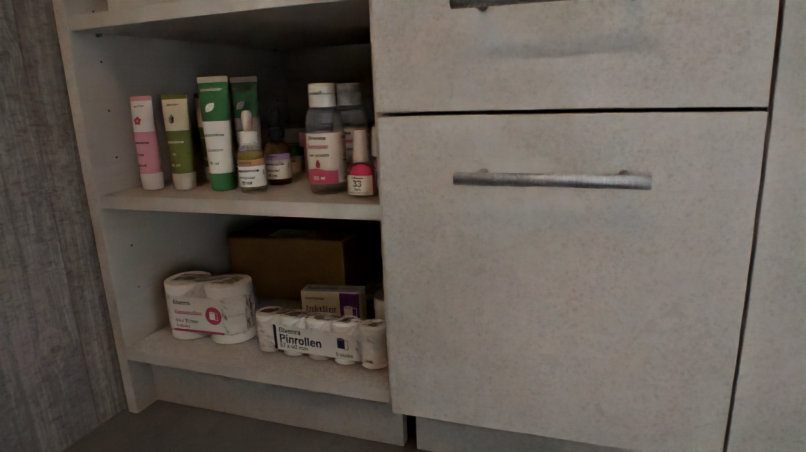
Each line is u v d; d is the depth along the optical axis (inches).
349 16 26.58
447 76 20.32
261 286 37.95
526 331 21.92
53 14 27.04
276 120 29.02
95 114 28.32
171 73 33.26
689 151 18.32
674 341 20.12
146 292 32.31
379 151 21.98
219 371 29.01
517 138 20.08
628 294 20.23
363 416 28.64
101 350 30.93
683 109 33.65
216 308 30.42
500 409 23.22
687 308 19.66
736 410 20.01
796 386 19.11
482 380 23.14
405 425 28.39
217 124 27.77
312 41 38.67
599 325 20.89
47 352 27.75
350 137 27.96
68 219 28.55
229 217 39.39
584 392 21.79
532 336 21.90
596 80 18.70
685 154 18.38
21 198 26.07
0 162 25.01
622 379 21.14
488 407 23.38
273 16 25.41
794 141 17.23
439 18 19.86
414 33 20.30
